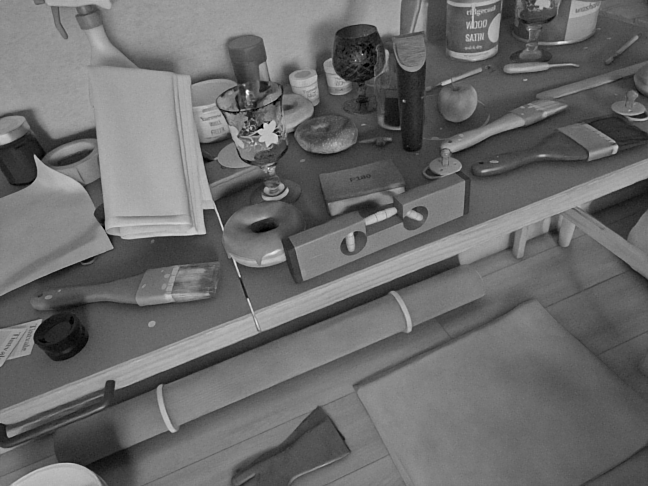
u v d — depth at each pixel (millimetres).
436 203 542
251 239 539
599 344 1259
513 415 1142
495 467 1059
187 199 592
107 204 549
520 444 1089
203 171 646
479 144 688
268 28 908
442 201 545
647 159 607
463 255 1512
